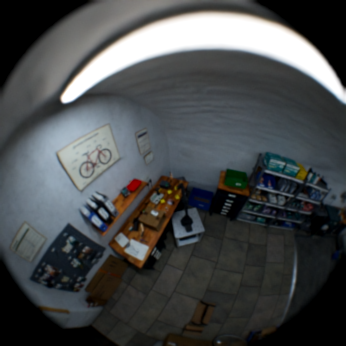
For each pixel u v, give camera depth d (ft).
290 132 3.024
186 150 7.847
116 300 3.405
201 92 2.916
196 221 5.762
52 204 2.065
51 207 2.028
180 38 0.395
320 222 3.041
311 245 3.183
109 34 0.340
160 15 0.241
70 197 2.676
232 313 2.338
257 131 4.282
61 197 2.361
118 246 4.280
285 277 2.740
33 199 1.461
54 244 1.882
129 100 3.975
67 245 2.366
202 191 9.269
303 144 3.028
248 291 3.249
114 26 0.253
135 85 2.534
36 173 1.550
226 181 6.017
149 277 4.950
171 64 1.444
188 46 0.829
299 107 1.348
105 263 4.070
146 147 5.793
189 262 5.638
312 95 0.569
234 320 1.838
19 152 0.958
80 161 2.780
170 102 4.235
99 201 3.289
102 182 3.864
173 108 4.814
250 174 6.588
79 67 0.720
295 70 0.410
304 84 0.516
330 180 2.582
